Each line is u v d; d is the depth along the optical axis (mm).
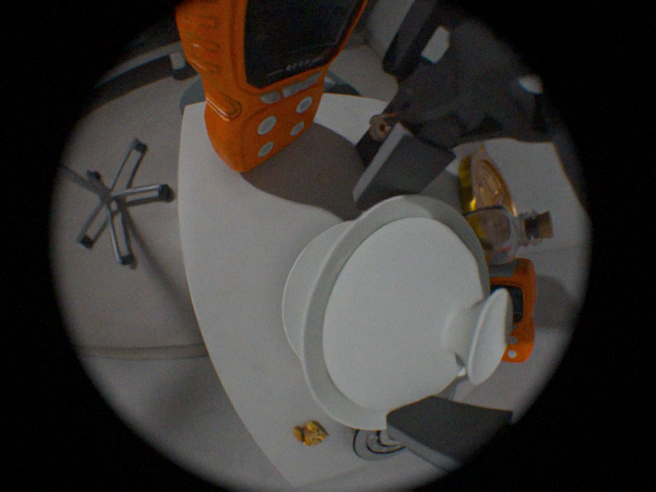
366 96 916
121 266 477
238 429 173
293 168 125
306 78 67
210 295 99
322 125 137
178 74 583
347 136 141
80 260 393
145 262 515
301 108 90
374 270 54
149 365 346
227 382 91
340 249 56
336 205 129
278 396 97
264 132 83
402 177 57
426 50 696
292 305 97
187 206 102
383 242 59
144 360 371
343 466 92
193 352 449
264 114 70
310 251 104
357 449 82
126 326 441
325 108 141
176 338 506
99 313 398
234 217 110
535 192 464
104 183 477
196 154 108
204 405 223
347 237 57
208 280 100
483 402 120
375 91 950
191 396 245
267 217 115
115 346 398
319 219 124
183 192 102
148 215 541
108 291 436
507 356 117
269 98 62
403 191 65
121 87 510
